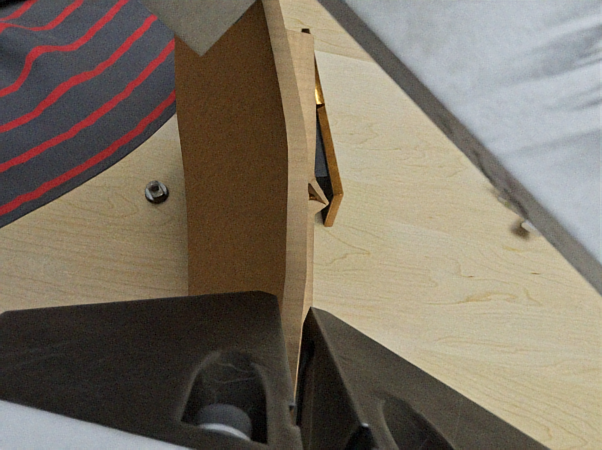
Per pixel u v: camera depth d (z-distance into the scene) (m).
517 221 0.311
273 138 0.109
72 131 0.306
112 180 0.295
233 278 0.149
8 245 0.271
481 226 0.306
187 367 0.050
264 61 0.108
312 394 0.075
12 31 0.307
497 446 0.057
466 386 0.262
